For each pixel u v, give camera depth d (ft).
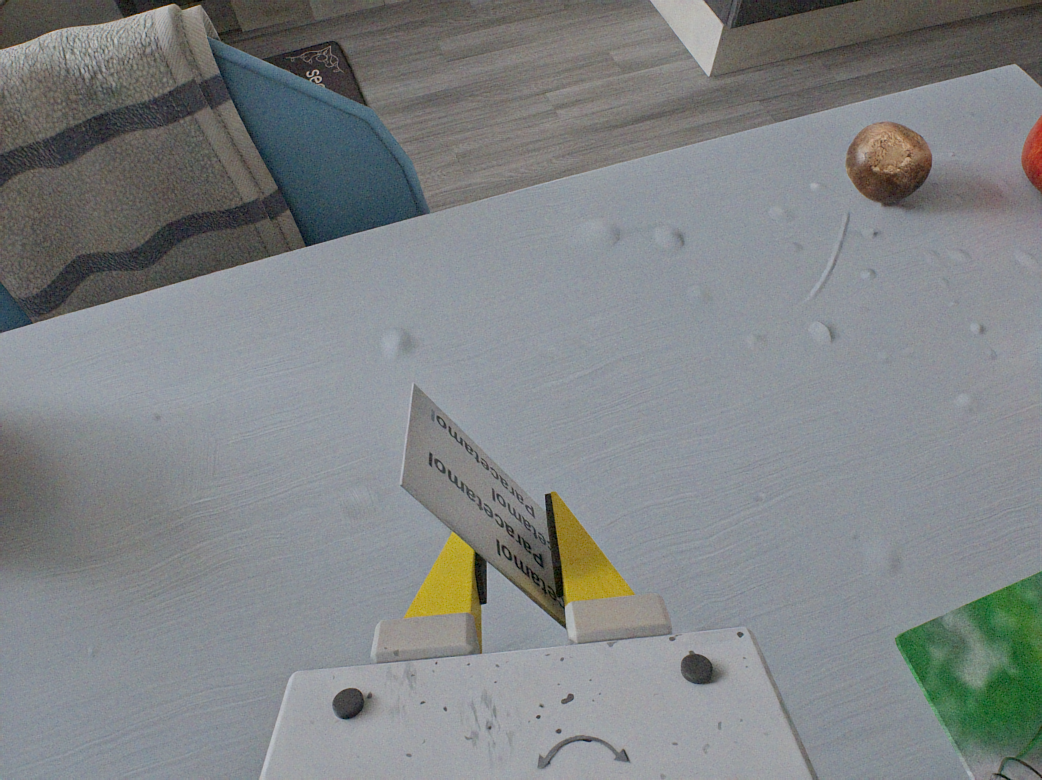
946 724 0.869
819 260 1.258
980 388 1.123
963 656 0.909
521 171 4.735
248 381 1.150
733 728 0.374
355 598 0.972
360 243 1.293
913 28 5.462
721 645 0.426
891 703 0.893
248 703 0.906
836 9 5.017
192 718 0.897
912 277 1.237
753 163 1.383
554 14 5.625
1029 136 1.318
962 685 0.892
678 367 1.151
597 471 1.062
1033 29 5.499
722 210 1.321
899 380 1.132
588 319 1.201
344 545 1.010
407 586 0.980
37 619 0.961
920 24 5.448
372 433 1.099
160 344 1.189
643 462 1.068
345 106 1.359
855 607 0.955
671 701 0.394
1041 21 5.554
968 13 5.517
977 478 1.045
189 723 0.894
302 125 1.392
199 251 1.540
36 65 1.154
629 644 0.434
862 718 0.885
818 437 1.084
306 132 1.405
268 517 1.033
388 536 1.016
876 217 1.308
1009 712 0.874
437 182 4.696
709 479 1.053
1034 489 1.035
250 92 1.314
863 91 5.114
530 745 0.377
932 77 5.193
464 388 1.137
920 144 1.251
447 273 1.255
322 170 1.478
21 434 1.107
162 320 1.214
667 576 0.981
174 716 0.898
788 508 1.028
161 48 1.166
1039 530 1.003
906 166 1.247
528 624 0.952
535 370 1.152
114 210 1.350
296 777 0.371
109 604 0.971
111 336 1.199
